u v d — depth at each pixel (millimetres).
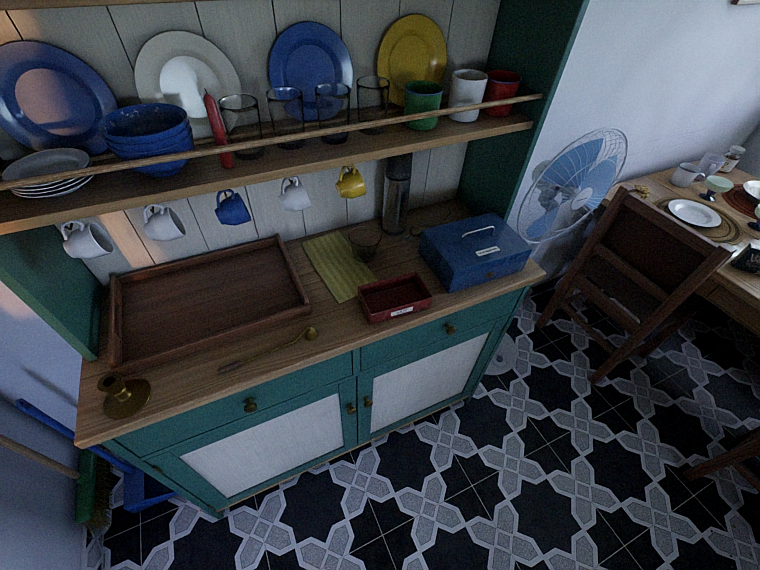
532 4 800
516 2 835
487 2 860
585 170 1055
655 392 1781
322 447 1327
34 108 640
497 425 1645
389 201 1041
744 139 1957
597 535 1370
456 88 817
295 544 1322
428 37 844
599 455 1569
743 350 1968
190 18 656
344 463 1515
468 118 854
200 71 709
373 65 849
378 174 1073
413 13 808
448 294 971
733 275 1261
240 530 1346
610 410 1710
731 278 1250
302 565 1282
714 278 1286
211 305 908
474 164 1140
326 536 1342
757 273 1264
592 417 1684
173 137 602
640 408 1722
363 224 1165
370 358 989
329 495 1433
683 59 1309
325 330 879
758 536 1384
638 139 1537
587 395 1759
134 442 795
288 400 958
